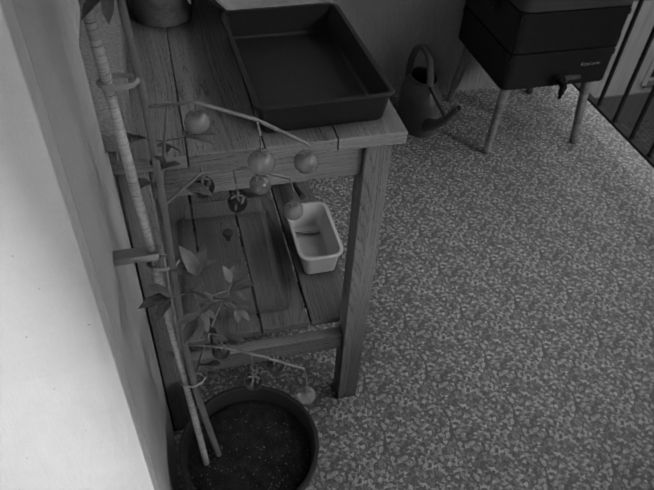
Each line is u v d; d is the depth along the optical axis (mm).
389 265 1950
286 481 1234
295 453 1272
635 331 1817
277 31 1259
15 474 805
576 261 2004
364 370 1676
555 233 2090
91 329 656
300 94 1117
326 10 1261
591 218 2152
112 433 796
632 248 2058
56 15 649
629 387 1683
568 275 1959
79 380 708
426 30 2451
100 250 714
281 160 1058
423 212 2131
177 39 1238
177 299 884
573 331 1805
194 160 993
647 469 1523
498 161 2351
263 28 1247
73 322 642
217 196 1728
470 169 2309
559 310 1858
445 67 2590
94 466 838
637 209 2197
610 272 1977
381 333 1765
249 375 952
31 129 486
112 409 761
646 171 2352
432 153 2366
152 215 1056
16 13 463
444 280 1918
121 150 710
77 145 658
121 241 954
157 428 1111
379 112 1064
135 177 740
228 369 1657
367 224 1198
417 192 2202
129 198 1020
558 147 2432
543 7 1988
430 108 2340
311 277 1537
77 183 622
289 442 1288
